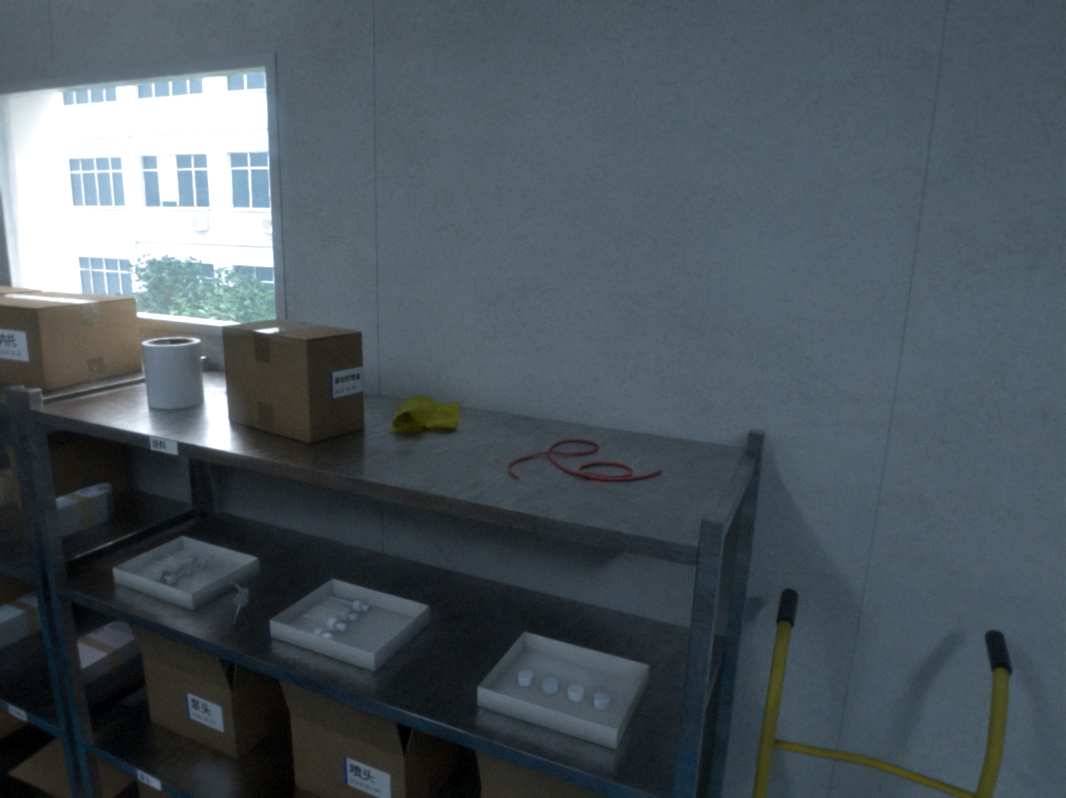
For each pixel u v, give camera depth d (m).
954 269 1.230
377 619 1.528
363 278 1.736
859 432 1.349
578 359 1.551
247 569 1.672
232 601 1.579
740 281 1.381
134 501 2.108
